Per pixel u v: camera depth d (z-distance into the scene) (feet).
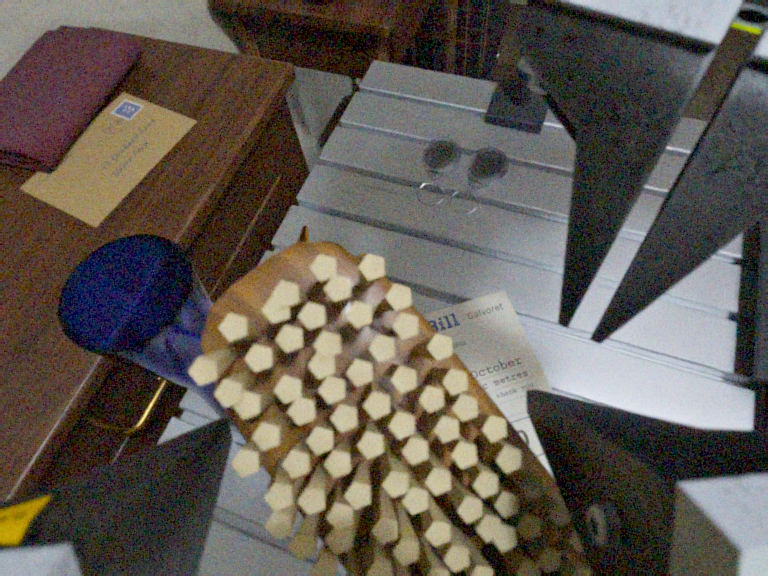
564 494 0.336
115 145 1.833
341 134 1.798
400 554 0.333
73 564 0.195
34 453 1.324
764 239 1.380
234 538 1.200
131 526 0.238
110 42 1.938
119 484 0.261
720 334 1.352
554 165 1.664
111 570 0.219
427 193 1.646
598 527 0.261
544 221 1.563
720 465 0.224
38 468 1.333
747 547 0.169
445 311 1.435
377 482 0.402
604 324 0.376
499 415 0.420
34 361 1.450
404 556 0.333
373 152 1.747
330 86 4.720
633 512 0.241
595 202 0.354
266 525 0.323
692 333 1.359
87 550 0.203
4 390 1.414
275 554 1.178
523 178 1.648
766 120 0.295
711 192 0.319
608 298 1.425
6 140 1.705
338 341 0.329
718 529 0.179
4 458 1.323
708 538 0.185
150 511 0.258
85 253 1.620
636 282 0.356
